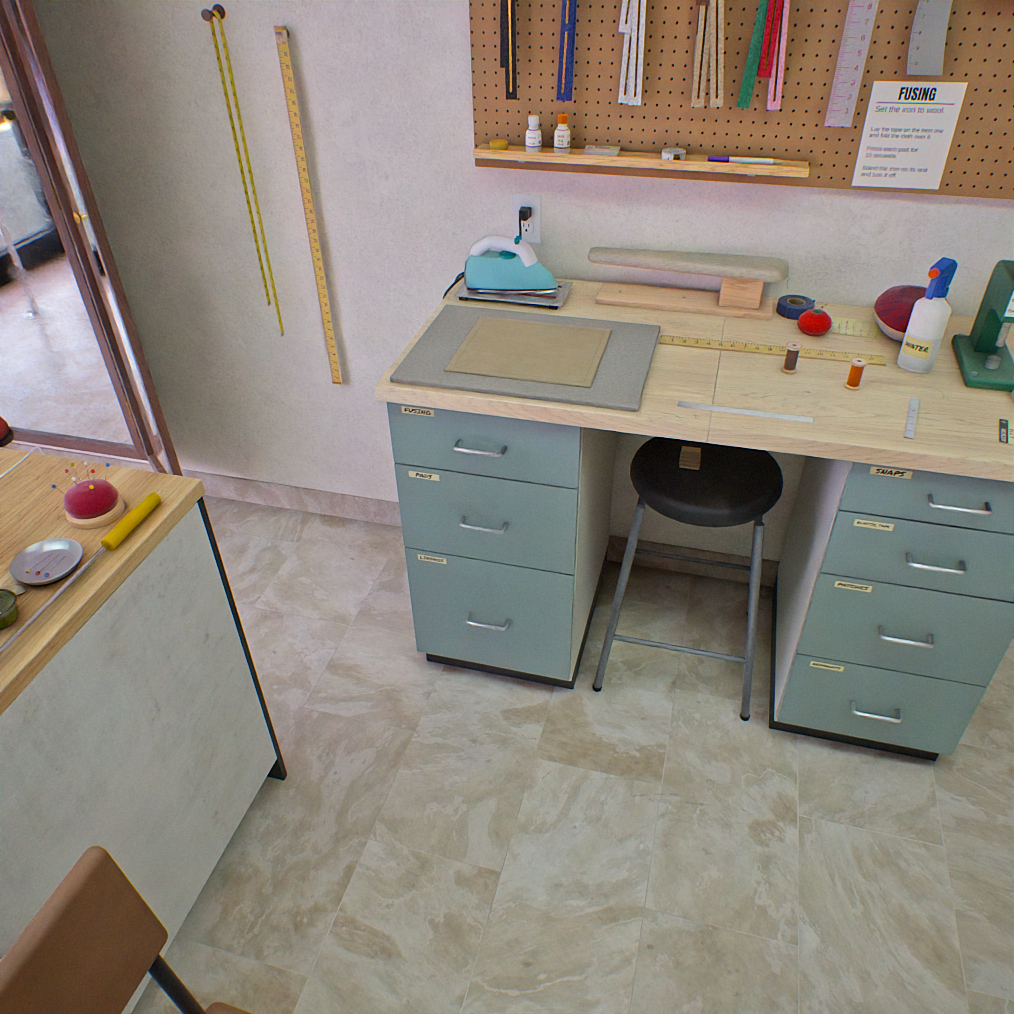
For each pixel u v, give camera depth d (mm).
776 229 1878
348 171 2060
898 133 1681
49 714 1192
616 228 1972
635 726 2096
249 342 2460
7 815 1142
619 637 2076
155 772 1468
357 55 1888
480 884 1778
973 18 1539
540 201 1976
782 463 2237
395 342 2326
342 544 2676
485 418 1665
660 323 1864
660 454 1951
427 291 2204
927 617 1676
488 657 2110
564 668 2059
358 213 2121
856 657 1789
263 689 2210
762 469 1896
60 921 877
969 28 1550
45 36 2054
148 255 2367
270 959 1664
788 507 2316
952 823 1872
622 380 1639
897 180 1733
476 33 1774
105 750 1325
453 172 1993
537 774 1990
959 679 1752
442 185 2019
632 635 2341
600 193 1932
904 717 1859
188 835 1606
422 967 1647
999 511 1494
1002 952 1651
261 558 2628
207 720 1610
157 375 2634
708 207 1888
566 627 1969
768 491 1831
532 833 1870
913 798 1923
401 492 1846
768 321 1863
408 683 2218
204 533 1504
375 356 2373
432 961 1655
